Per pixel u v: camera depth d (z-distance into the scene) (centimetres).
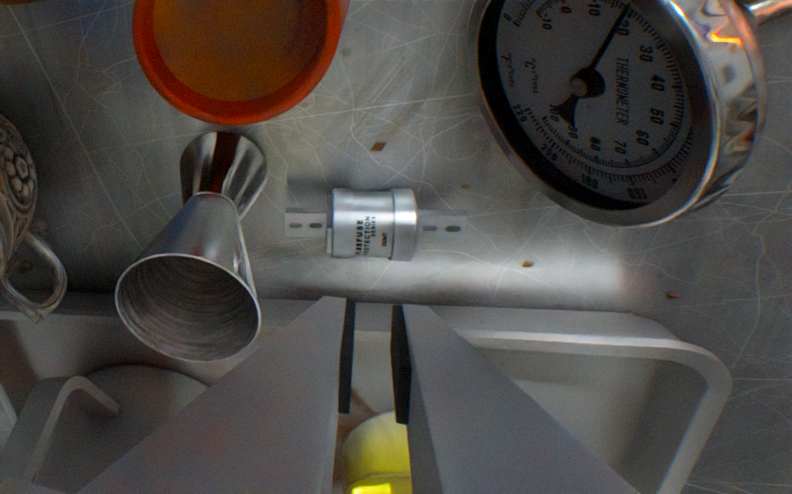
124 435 30.3
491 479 6.0
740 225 20.6
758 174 19.5
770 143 18.9
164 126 25.4
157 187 27.4
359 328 24.9
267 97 17.7
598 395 26.0
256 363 9.2
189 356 20.1
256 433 7.0
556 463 6.3
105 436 30.5
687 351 20.7
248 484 6.0
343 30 21.0
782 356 22.8
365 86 21.8
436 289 25.9
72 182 28.8
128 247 30.1
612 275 23.1
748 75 12.1
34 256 32.7
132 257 30.4
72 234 30.8
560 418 27.4
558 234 22.8
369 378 29.6
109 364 35.5
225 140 24.2
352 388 30.4
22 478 23.9
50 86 26.1
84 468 29.3
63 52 24.9
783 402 23.9
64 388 27.7
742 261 21.3
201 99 18.3
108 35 23.8
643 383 24.7
